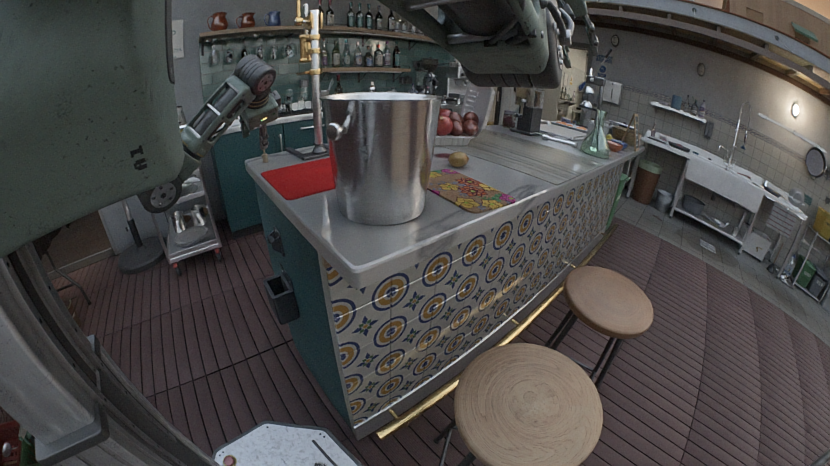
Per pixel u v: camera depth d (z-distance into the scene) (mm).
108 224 1824
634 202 3203
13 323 91
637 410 929
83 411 143
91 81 71
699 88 2275
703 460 574
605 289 756
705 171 2235
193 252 1779
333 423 1021
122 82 83
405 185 472
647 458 712
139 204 1976
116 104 87
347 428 1006
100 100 79
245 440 698
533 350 587
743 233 2085
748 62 1445
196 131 492
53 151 72
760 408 598
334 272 565
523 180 744
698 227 2637
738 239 2029
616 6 2168
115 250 1933
